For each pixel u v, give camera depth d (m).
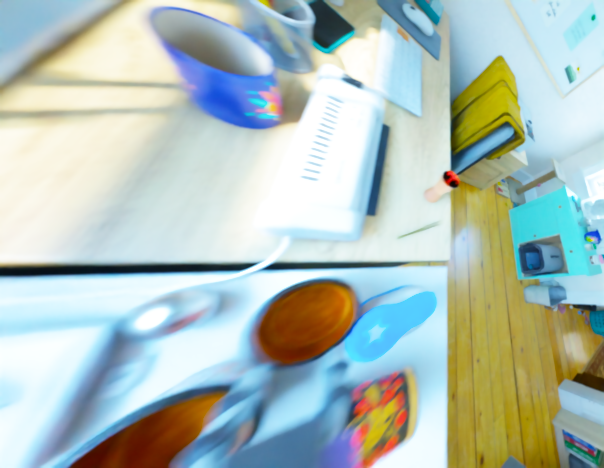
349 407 0.194
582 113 1.526
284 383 0.207
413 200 0.418
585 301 1.687
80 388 0.133
